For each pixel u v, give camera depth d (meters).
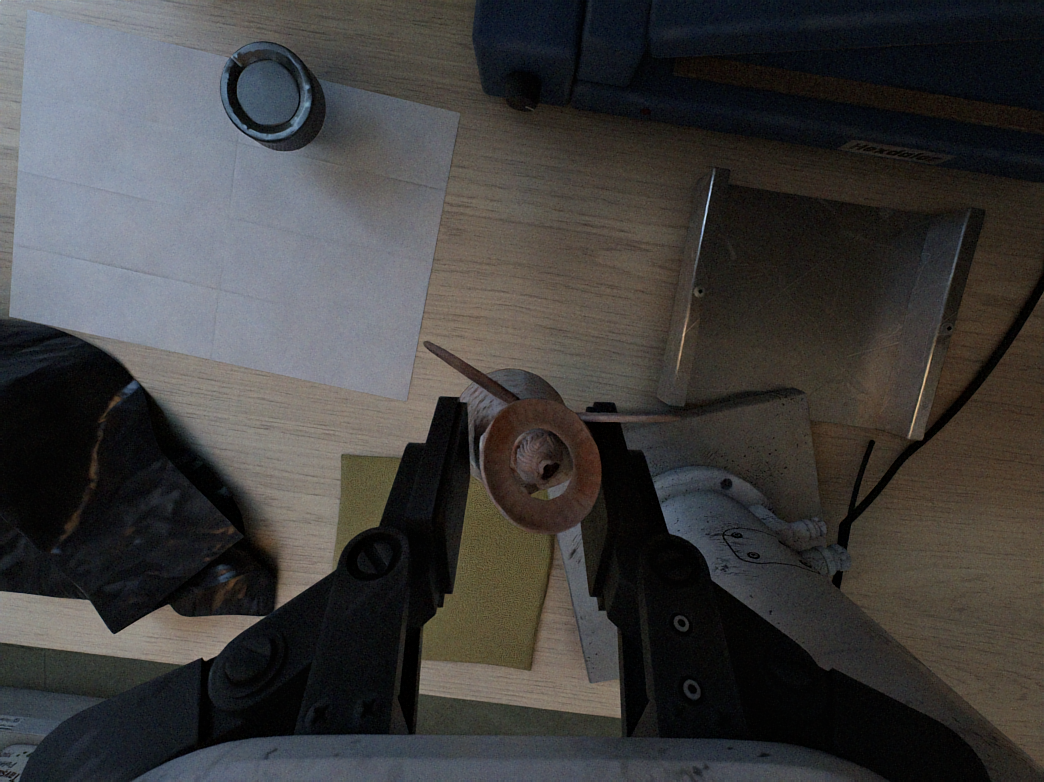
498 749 0.051
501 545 0.340
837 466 0.335
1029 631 0.355
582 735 1.279
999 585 0.349
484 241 0.310
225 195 0.304
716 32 0.212
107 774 0.056
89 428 0.309
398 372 0.322
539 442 0.069
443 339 0.319
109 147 0.299
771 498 0.316
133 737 0.060
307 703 0.057
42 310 0.314
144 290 0.312
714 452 0.311
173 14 0.289
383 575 0.075
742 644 0.071
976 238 0.283
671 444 0.310
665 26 0.217
